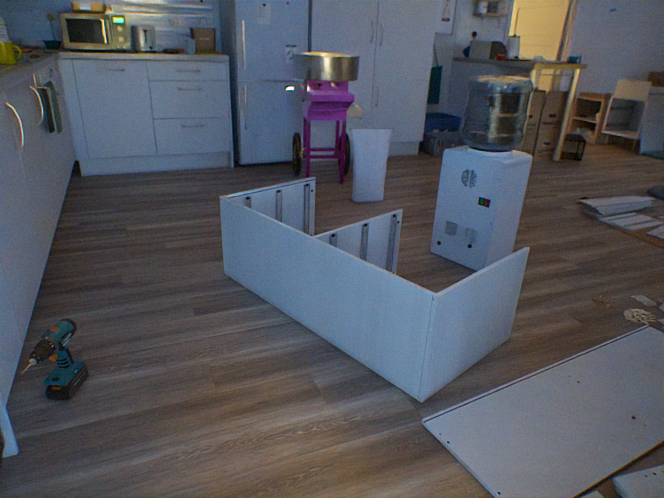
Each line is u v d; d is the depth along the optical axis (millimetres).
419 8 4247
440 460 1355
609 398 1593
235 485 1259
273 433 1426
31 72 2215
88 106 3596
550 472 1311
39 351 1405
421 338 1494
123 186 3608
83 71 3497
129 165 3920
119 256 2499
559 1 5714
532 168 4526
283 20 3809
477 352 1747
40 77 2567
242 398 1559
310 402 1551
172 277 2306
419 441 1416
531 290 2300
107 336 1849
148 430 1423
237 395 1571
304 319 1946
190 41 3686
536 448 1386
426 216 3212
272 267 2024
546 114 4620
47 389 1521
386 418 1497
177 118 3871
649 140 5257
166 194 3466
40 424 1432
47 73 2860
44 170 2320
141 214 3076
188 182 3757
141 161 3942
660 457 1393
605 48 5947
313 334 1904
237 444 1384
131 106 3702
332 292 1765
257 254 2086
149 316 1986
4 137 1650
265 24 3771
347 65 3421
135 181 3736
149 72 3657
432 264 2530
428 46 4419
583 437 1431
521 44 6339
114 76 3582
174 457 1336
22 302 1590
